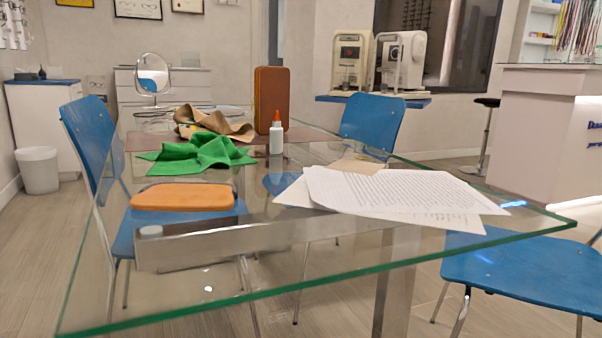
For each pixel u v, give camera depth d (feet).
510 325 4.561
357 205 1.676
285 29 11.891
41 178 8.257
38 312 4.497
